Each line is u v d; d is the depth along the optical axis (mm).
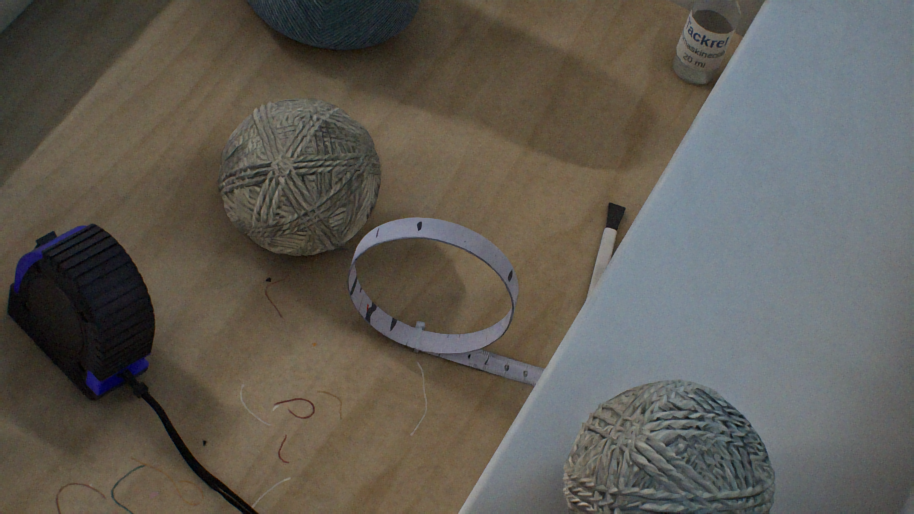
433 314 1148
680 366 701
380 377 1114
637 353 700
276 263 1147
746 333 716
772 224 750
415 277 1162
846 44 820
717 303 721
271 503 1051
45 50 1209
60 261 1029
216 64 1230
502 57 1284
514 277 1091
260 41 1249
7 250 1114
